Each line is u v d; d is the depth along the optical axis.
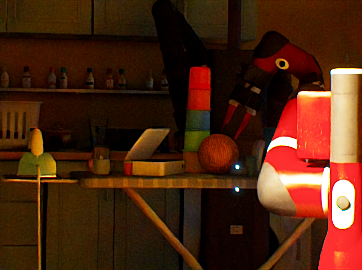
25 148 4.660
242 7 4.990
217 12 4.970
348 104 2.402
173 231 4.633
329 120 2.472
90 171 3.342
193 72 3.368
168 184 3.082
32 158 3.065
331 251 2.398
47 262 4.541
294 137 2.661
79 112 5.176
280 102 4.161
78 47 5.181
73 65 5.176
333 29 5.397
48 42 5.158
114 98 5.206
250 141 3.917
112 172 3.336
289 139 2.654
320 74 3.211
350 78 2.402
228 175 3.244
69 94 5.170
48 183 4.548
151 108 5.235
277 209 2.530
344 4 5.409
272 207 2.534
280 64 3.317
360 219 2.391
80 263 4.564
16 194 4.524
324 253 2.419
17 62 5.131
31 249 4.531
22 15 4.820
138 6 4.909
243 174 3.346
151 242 4.616
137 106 5.224
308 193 2.487
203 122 3.355
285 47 3.238
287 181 2.512
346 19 5.409
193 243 4.651
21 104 4.642
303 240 4.733
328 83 5.387
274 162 2.580
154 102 5.238
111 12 4.888
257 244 3.909
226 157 3.193
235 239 3.907
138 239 4.607
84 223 4.570
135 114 5.221
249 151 3.916
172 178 3.089
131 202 4.605
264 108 3.941
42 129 5.145
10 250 4.516
